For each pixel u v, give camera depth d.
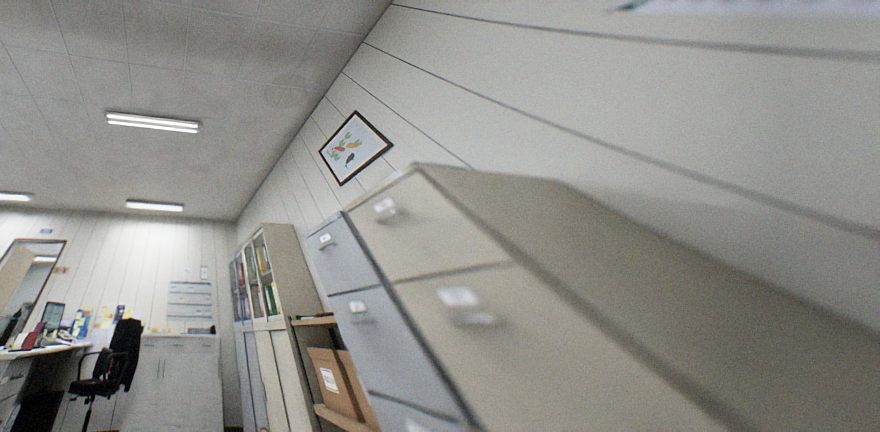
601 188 0.807
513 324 0.588
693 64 0.731
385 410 0.862
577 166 0.844
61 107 2.365
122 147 2.859
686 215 0.715
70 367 2.809
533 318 0.563
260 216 3.417
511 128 0.982
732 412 0.435
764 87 0.674
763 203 0.661
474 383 0.649
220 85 2.124
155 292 3.492
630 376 0.480
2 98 2.288
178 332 3.177
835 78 0.635
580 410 0.521
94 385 2.211
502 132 1.003
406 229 0.820
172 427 2.447
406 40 1.450
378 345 0.892
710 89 0.712
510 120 0.987
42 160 3.099
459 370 0.675
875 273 0.604
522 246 0.602
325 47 1.832
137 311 3.285
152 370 2.710
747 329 0.548
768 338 0.543
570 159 0.857
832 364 0.530
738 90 0.690
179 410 2.530
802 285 0.637
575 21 0.891
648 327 0.506
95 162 3.120
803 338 0.559
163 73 2.036
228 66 1.973
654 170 0.749
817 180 0.633
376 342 0.900
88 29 1.753
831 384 0.502
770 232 0.656
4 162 3.144
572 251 0.619
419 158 1.291
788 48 0.666
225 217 4.504
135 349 2.587
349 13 1.641
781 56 0.669
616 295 0.546
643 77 0.778
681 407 0.451
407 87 1.403
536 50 0.954
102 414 2.594
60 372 2.772
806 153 0.641
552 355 0.544
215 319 3.349
